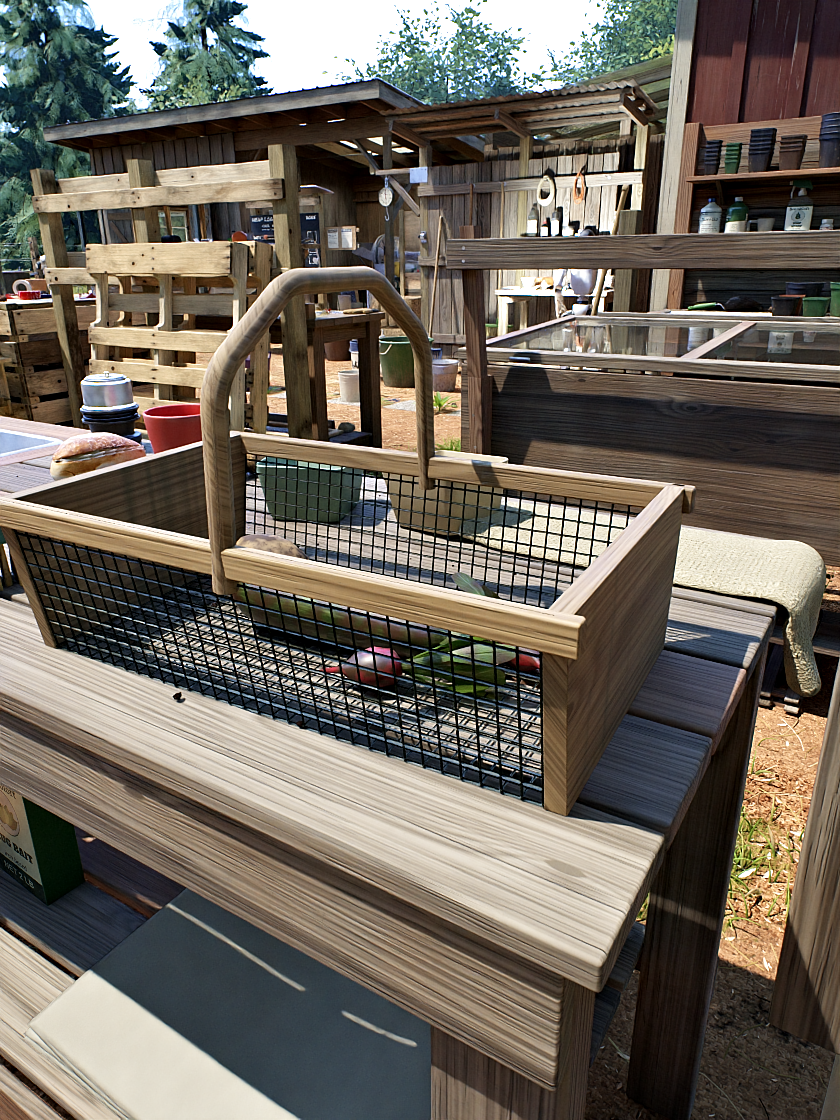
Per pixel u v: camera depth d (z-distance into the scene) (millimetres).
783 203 3696
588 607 409
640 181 6580
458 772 483
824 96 3558
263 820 456
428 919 418
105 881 1180
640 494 610
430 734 521
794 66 3569
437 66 22116
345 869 430
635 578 496
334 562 816
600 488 624
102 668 611
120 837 571
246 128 11469
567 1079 428
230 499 474
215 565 484
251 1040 926
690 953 1021
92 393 1243
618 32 26044
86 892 1160
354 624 600
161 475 709
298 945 491
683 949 1025
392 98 9770
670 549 584
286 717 543
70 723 543
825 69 3527
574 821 440
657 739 513
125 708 556
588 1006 434
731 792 919
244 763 494
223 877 513
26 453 1290
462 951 411
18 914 1123
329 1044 918
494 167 7234
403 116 7000
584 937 366
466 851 419
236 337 463
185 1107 857
